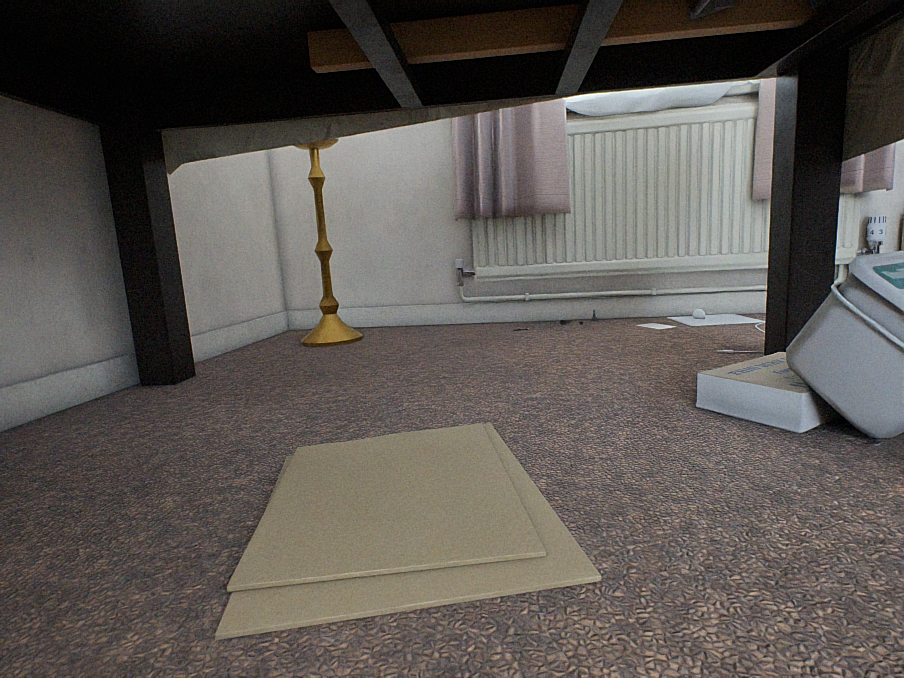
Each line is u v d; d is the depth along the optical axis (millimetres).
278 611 405
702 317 1692
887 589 397
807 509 517
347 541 490
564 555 456
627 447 697
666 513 525
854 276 635
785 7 858
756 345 1275
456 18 907
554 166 1659
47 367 1039
